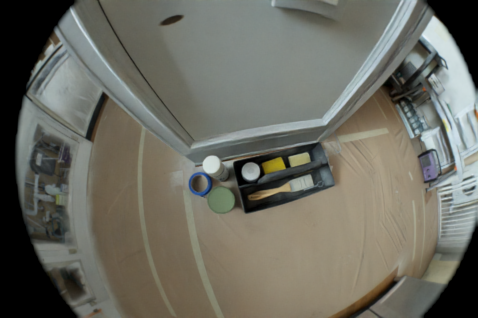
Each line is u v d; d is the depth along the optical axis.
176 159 0.636
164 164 0.627
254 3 0.096
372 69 0.189
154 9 0.066
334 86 0.273
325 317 0.336
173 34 0.112
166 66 0.156
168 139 0.343
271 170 0.593
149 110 0.211
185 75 0.185
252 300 0.417
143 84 0.164
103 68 0.092
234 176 0.614
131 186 0.580
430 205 0.497
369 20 0.088
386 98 0.861
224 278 0.459
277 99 0.303
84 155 0.568
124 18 0.054
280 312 0.383
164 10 0.074
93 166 0.604
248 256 0.500
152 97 0.198
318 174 0.615
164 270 0.449
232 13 0.106
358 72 0.219
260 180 0.479
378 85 0.248
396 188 0.583
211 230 0.535
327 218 0.551
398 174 0.615
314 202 0.577
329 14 0.098
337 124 0.482
